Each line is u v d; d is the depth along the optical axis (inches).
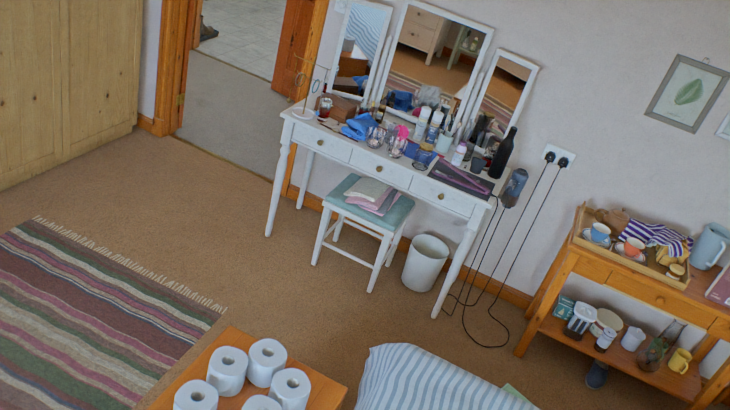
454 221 131.48
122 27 131.76
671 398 121.80
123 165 139.31
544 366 119.95
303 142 117.17
